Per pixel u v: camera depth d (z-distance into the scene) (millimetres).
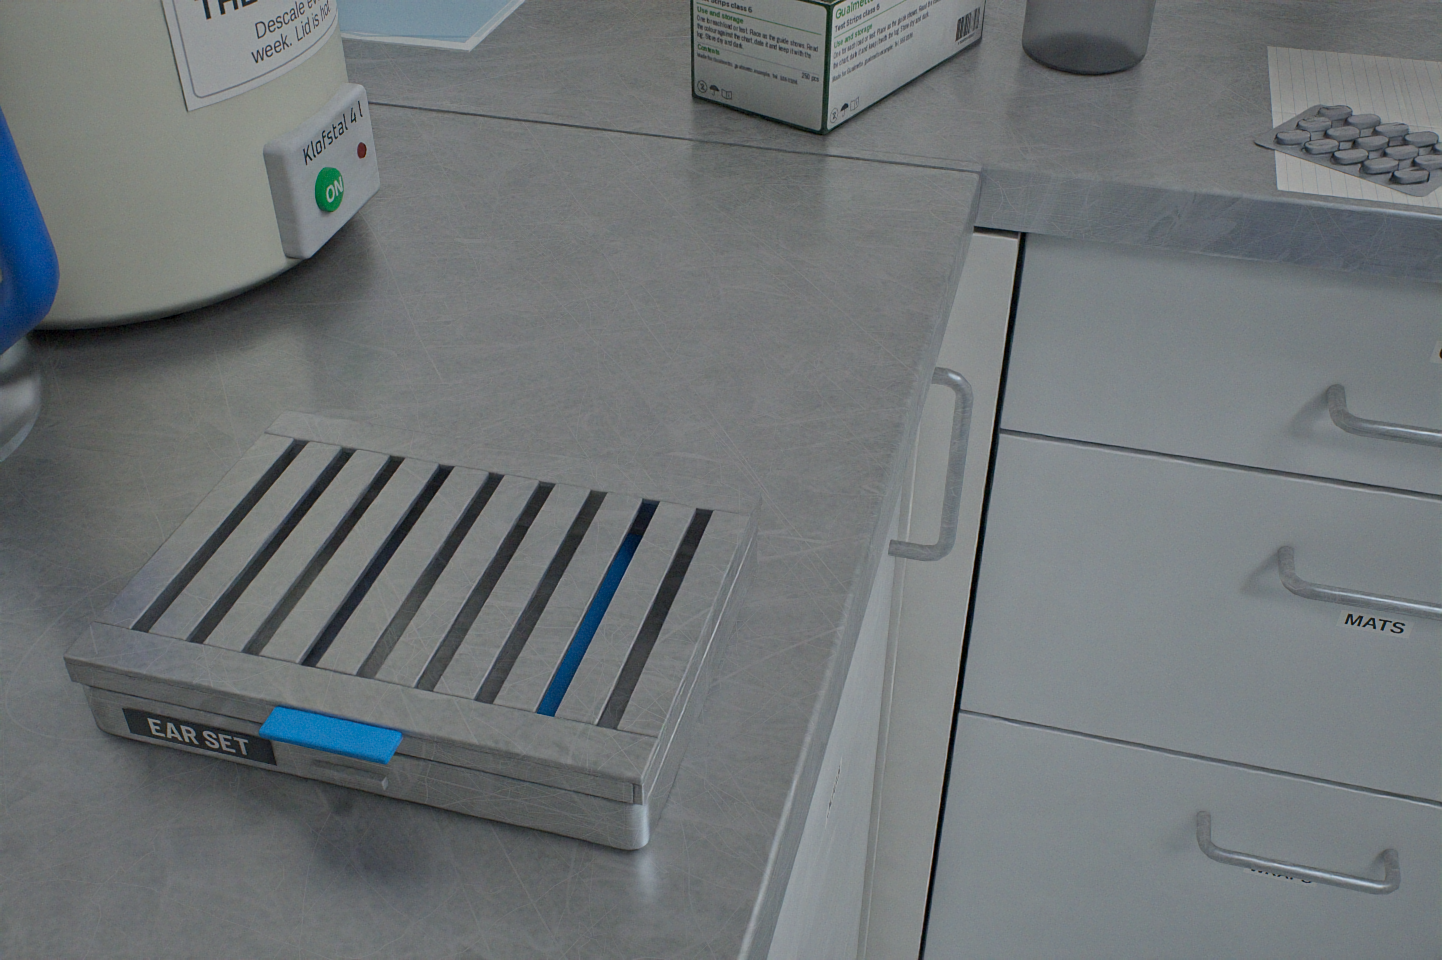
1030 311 850
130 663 429
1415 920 1060
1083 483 912
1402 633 914
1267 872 1071
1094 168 773
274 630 488
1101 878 1123
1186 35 929
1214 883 1093
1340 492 866
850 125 818
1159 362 847
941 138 804
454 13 958
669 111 834
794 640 485
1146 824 1075
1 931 395
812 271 685
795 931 722
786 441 576
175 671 426
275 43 609
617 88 861
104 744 449
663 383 609
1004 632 1002
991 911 1182
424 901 403
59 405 597
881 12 806
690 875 410
